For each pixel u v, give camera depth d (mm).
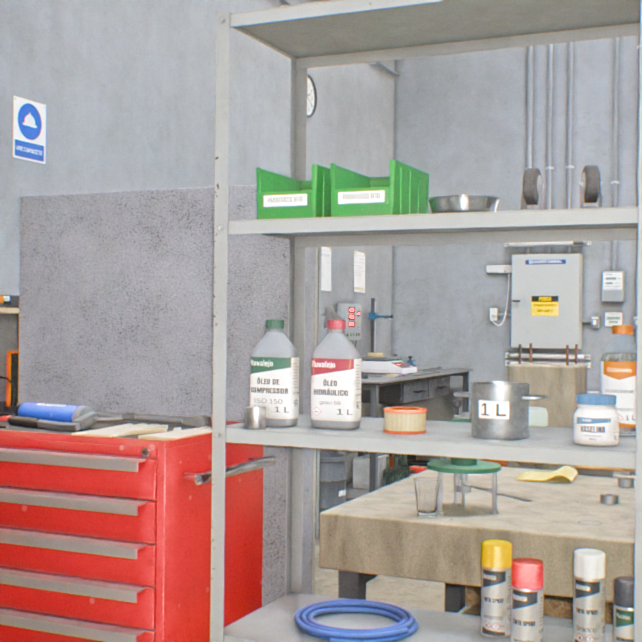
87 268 3010
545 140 7764
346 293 7395
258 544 2613
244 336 2796
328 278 7094
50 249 3065
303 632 2257
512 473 3511
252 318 2786
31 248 3094
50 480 2341
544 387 4511
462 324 8022
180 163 5352
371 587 4777
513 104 7865
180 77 5344
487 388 2073
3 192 4143
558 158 7724
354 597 2758
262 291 2774
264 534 2768
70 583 2275
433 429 2247
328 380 2222
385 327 8124
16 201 4214
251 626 2297
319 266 5835
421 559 2639
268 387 2259
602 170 7591
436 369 7746
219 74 2234
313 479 2867
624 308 7522
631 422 2132
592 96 7623
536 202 2090
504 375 7884
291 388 2250
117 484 2266
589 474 3486
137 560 2244
